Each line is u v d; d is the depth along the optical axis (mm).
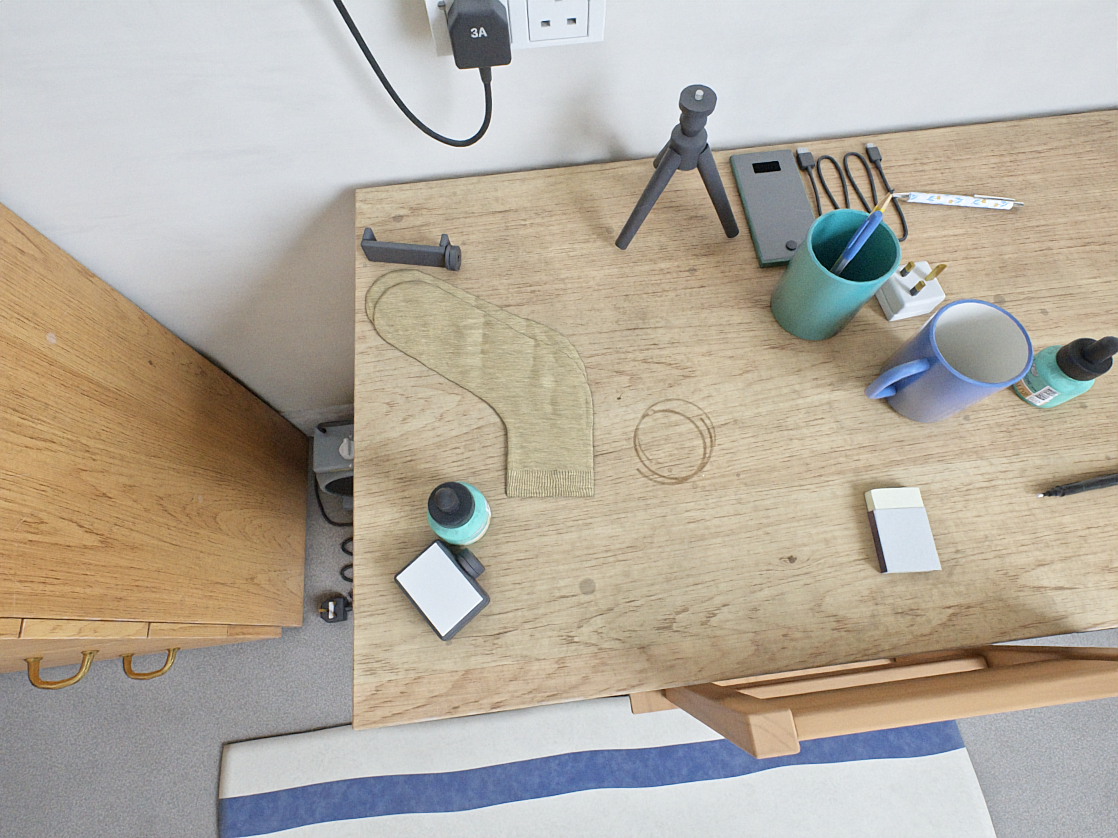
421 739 1101
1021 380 543
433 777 1079
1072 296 590
